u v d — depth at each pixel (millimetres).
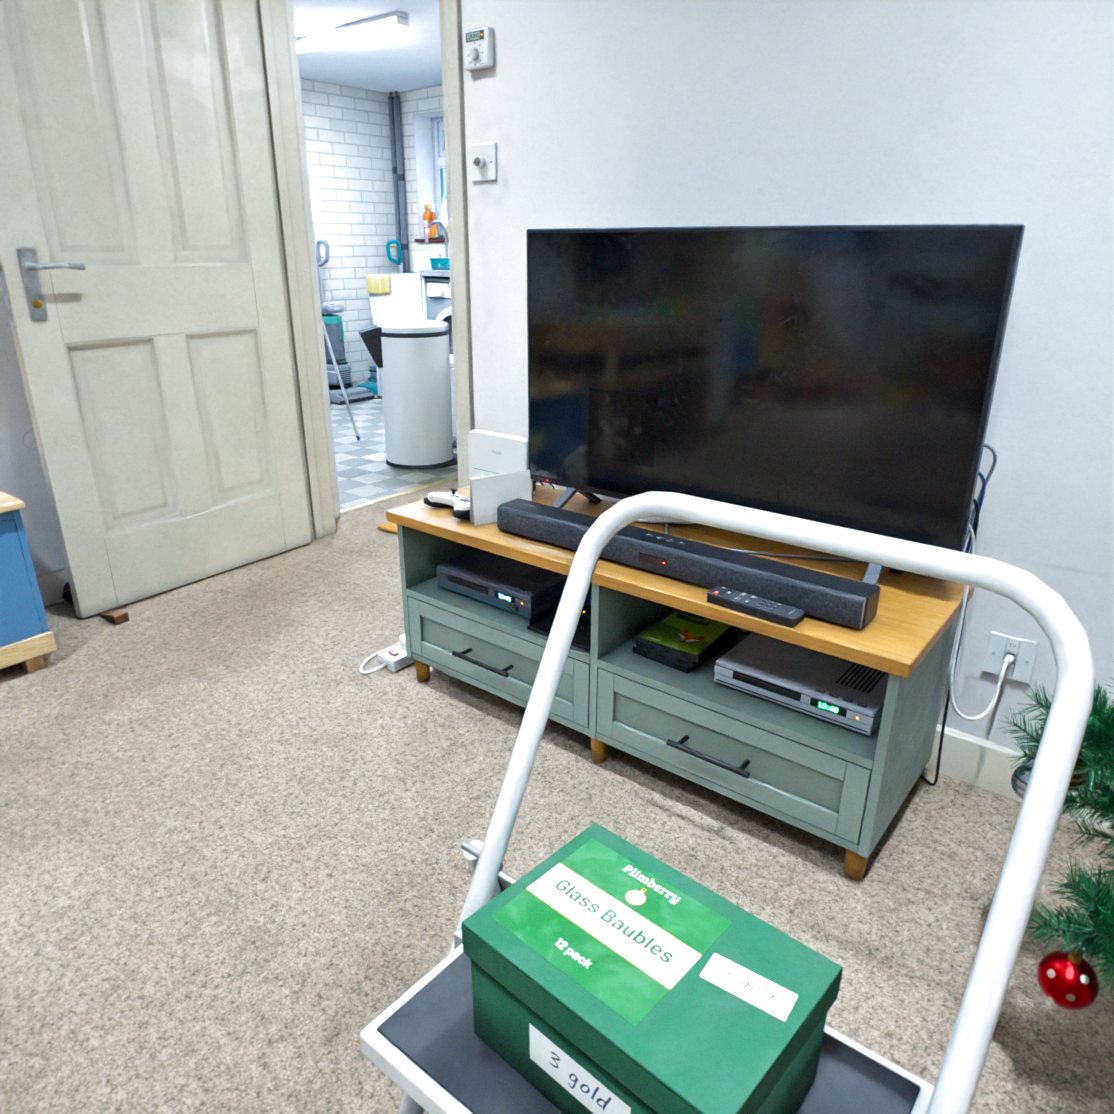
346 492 3674
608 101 1778
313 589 2637
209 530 2680
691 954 561
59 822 1563
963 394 1301
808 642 1311
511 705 1974
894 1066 606
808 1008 520
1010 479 1488
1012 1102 1047
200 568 2684
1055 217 1332
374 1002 1193
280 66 2561
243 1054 1113
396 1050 619
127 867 1451
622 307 1655
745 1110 467
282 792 1656
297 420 2915
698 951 563
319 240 5535
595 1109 538
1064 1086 1066
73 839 1519
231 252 2544
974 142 1374
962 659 1637
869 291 1347
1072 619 527
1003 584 551
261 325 2667
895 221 1487
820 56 1486
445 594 1948
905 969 1247
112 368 2324
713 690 1528
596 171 1846
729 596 1403
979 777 1666
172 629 2359
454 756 1776
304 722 1900
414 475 3946
